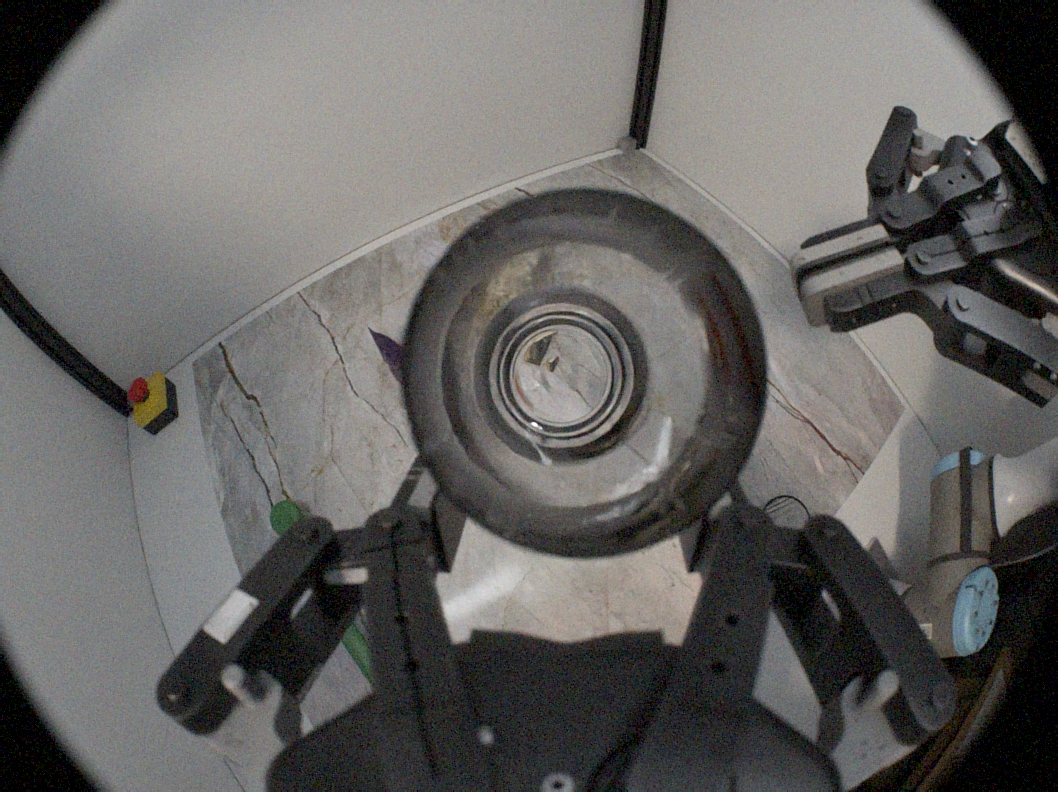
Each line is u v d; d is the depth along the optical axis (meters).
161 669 0.313
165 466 0.482
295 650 0.066
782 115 0.450
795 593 0.071
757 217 0.628
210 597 0.401
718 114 0.558
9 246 0.184
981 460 0.232
